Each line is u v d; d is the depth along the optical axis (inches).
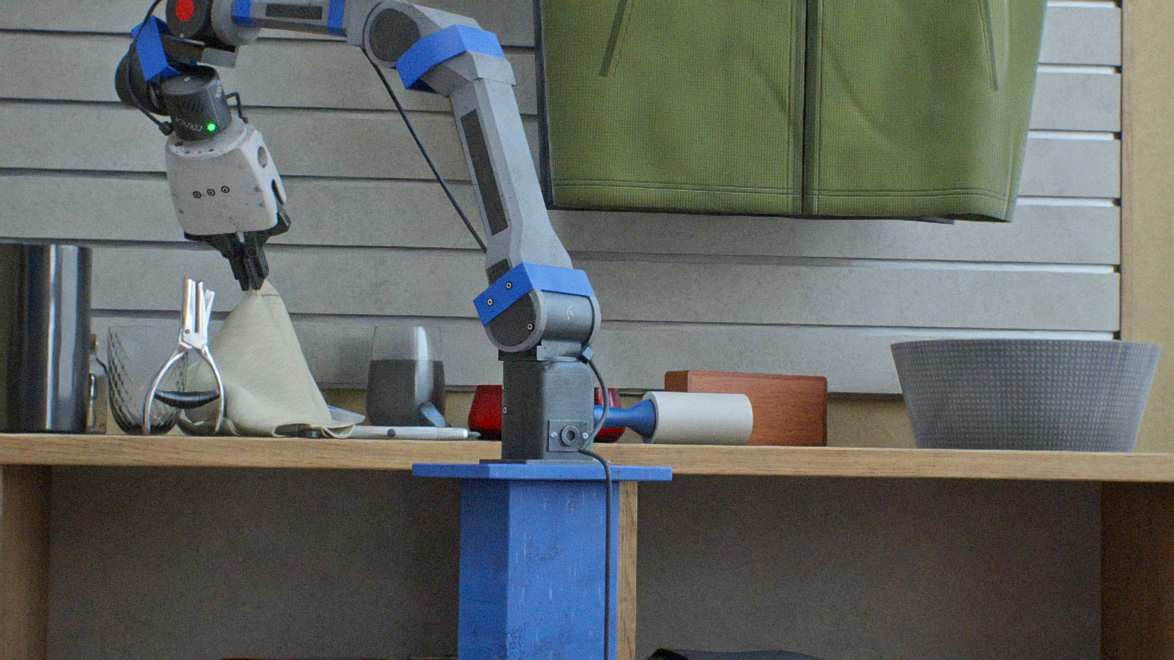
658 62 96.46
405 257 105.98
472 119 80.91
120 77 91.59
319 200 105.74
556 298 78.91
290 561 105.21
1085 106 109.37
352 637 105.29
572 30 96.58
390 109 106.28
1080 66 109.94
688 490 107.09
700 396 95.82
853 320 107.79
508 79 82.15
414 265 106.00
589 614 77.99
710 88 96.57
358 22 83.55
